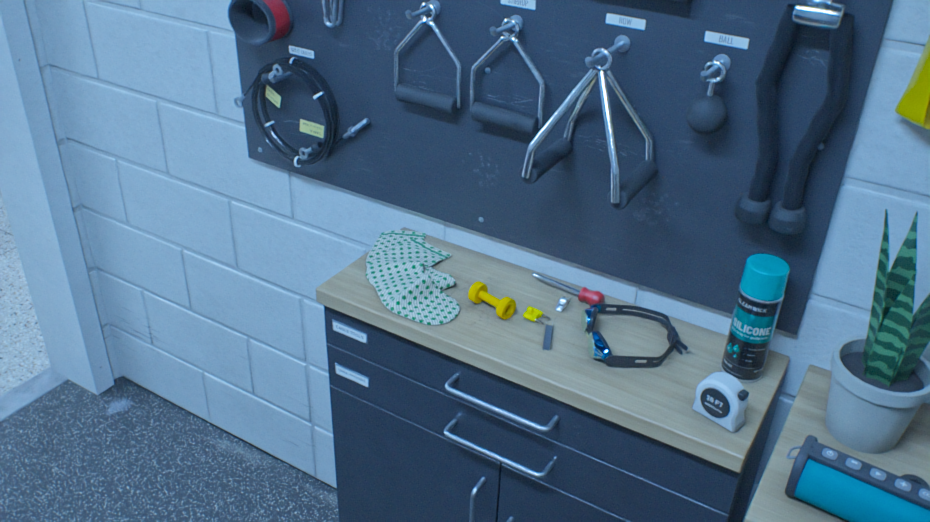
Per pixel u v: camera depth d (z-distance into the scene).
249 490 2.278
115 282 2.433
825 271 1.289
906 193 1.180
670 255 1.402
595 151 1.392
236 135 1.873
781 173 1.242
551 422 1.341
